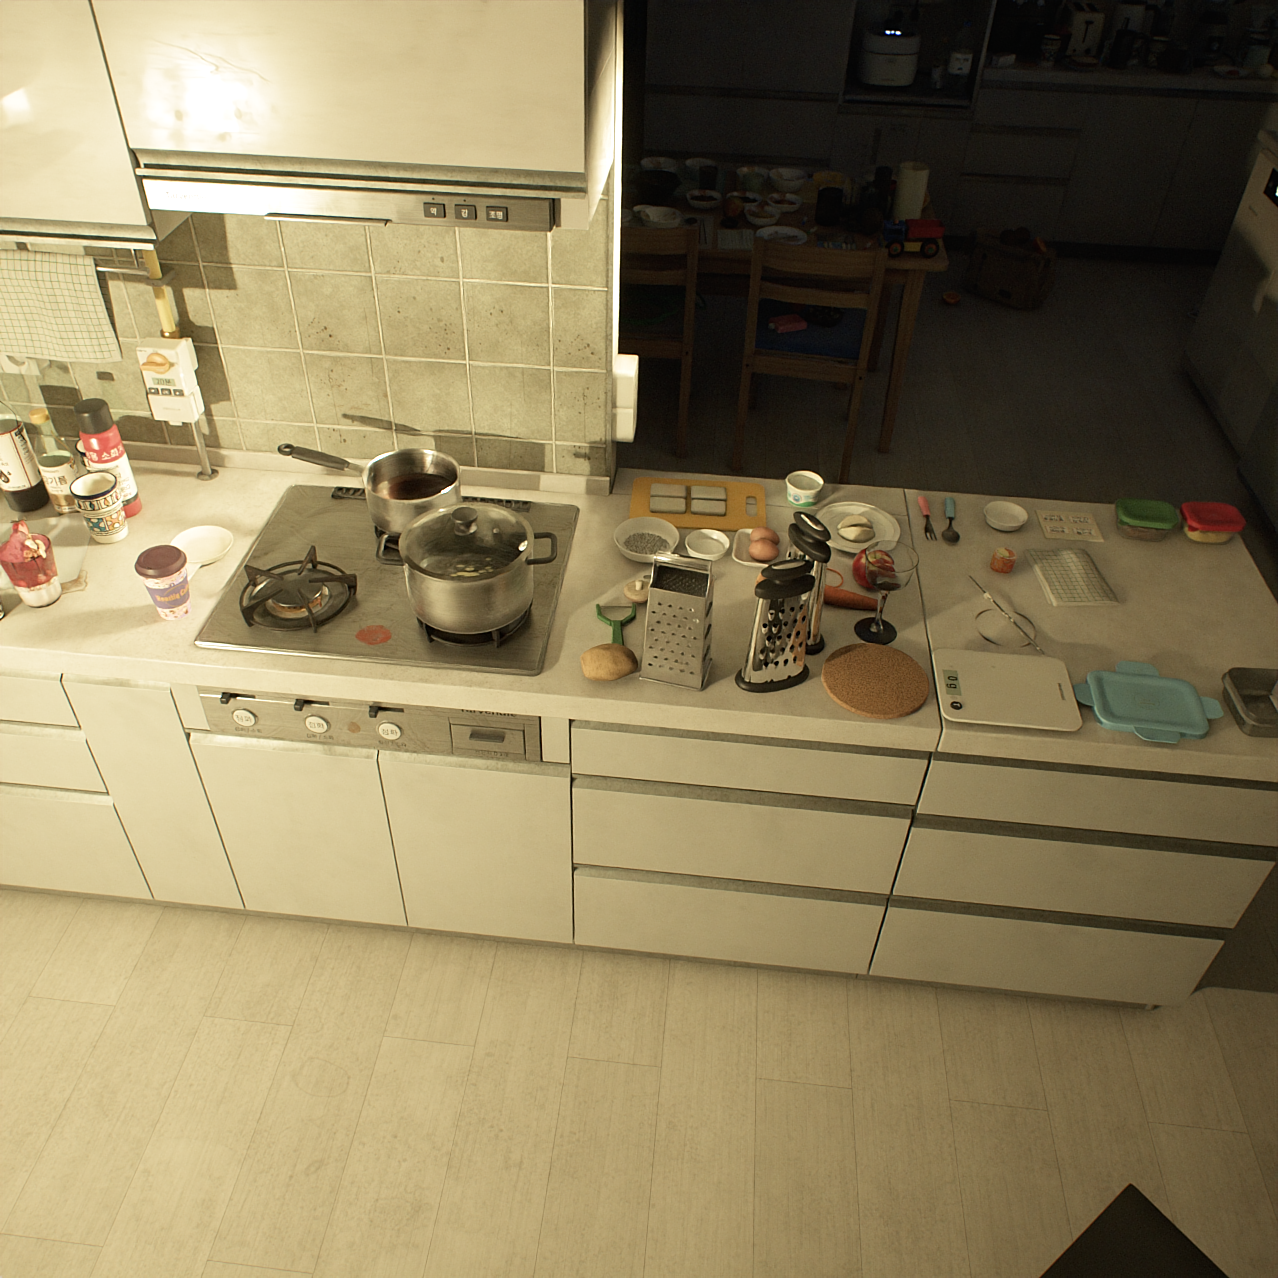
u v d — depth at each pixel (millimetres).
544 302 1987
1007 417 4231
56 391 2224
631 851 2050
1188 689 1799
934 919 2083
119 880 2296
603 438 2156
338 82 1457
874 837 1950
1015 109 5000
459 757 1933
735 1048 2234
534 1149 2072
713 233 3651
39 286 1733
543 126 1464
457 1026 2260
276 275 2010
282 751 1975
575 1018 2279
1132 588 2026
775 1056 2223
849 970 2220
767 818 1948
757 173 3931
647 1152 2072
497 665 1823
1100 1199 2021
